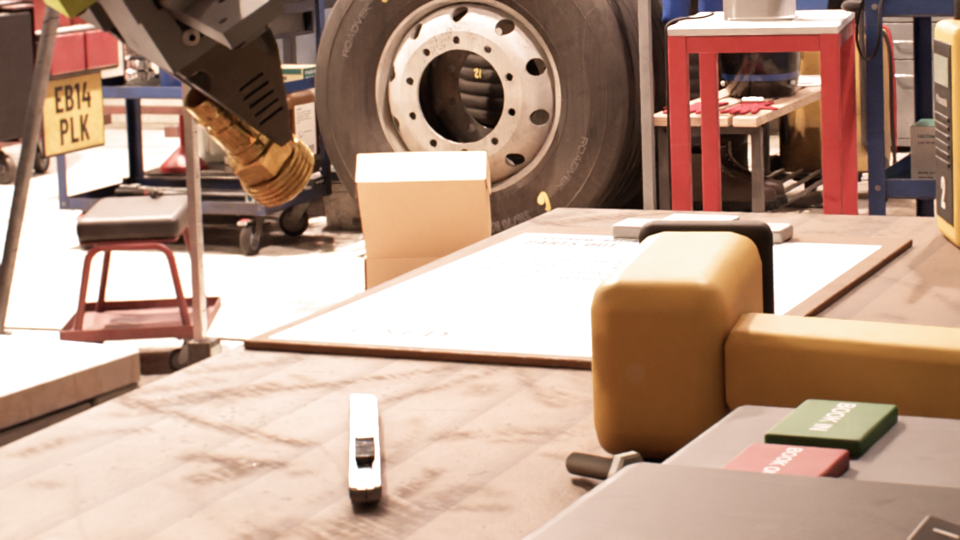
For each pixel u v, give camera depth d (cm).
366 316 99.2
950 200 115.3
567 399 84.0
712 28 406.6
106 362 94.1
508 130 620.6
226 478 74.0
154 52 67.5
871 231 121.6
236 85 69.9
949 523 36.3
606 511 40.2
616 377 73.7
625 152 619.9
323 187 688.7
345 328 96.6
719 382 73.5
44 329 550.9
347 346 93.1
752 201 608.5
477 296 103.3
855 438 62.3
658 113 615.8
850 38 443.7
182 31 67.0
